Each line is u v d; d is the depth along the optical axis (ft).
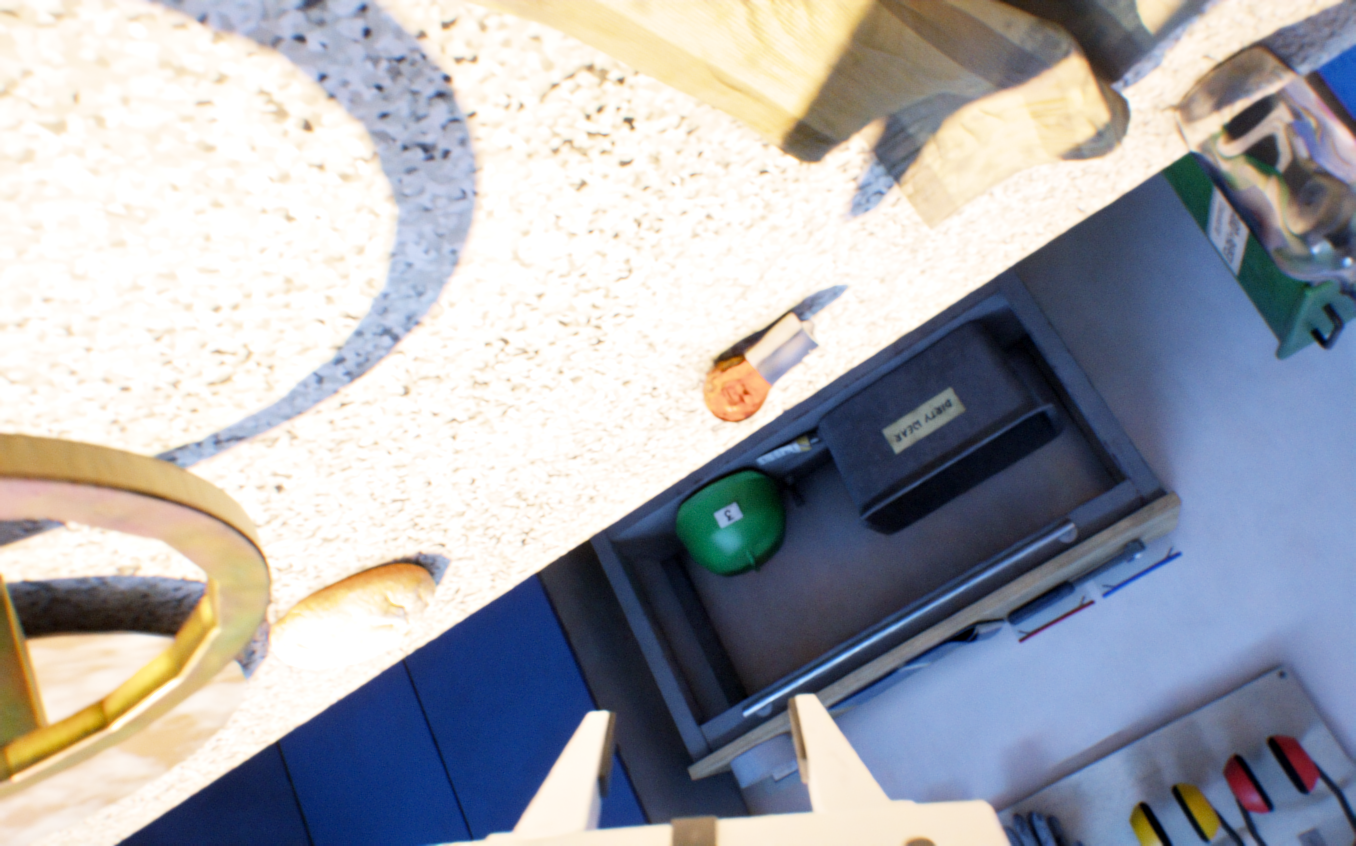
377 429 1.026
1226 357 6.576
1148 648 6.462
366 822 6.332
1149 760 6.299
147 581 1.073
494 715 6.163
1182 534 6.499
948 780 6.723
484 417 1.103
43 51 0.552
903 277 1.291
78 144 0.608
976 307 5.995
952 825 0.657
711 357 1.232
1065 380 5.740
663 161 0.872
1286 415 6.414
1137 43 1.060
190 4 0.567
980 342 6.055
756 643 7.279
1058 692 6.590
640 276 1.007
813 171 0.992
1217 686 6.308
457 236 0.833
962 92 0.883
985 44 0.797
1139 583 6.535
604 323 1.051
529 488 1.312
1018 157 1.126
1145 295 6.792
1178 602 6.447
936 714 6.809
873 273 1.242
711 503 6.503
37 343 0.725
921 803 6.756
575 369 1.104
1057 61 0.896
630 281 1.006
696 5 0.649
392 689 6.419
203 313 0.776
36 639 0.980
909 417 6.119
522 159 0.791
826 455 7.069
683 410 1.326
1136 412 6.697
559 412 1.172
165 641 1.103
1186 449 6.567
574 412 1.189
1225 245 5.479
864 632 5.896
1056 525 5.648
